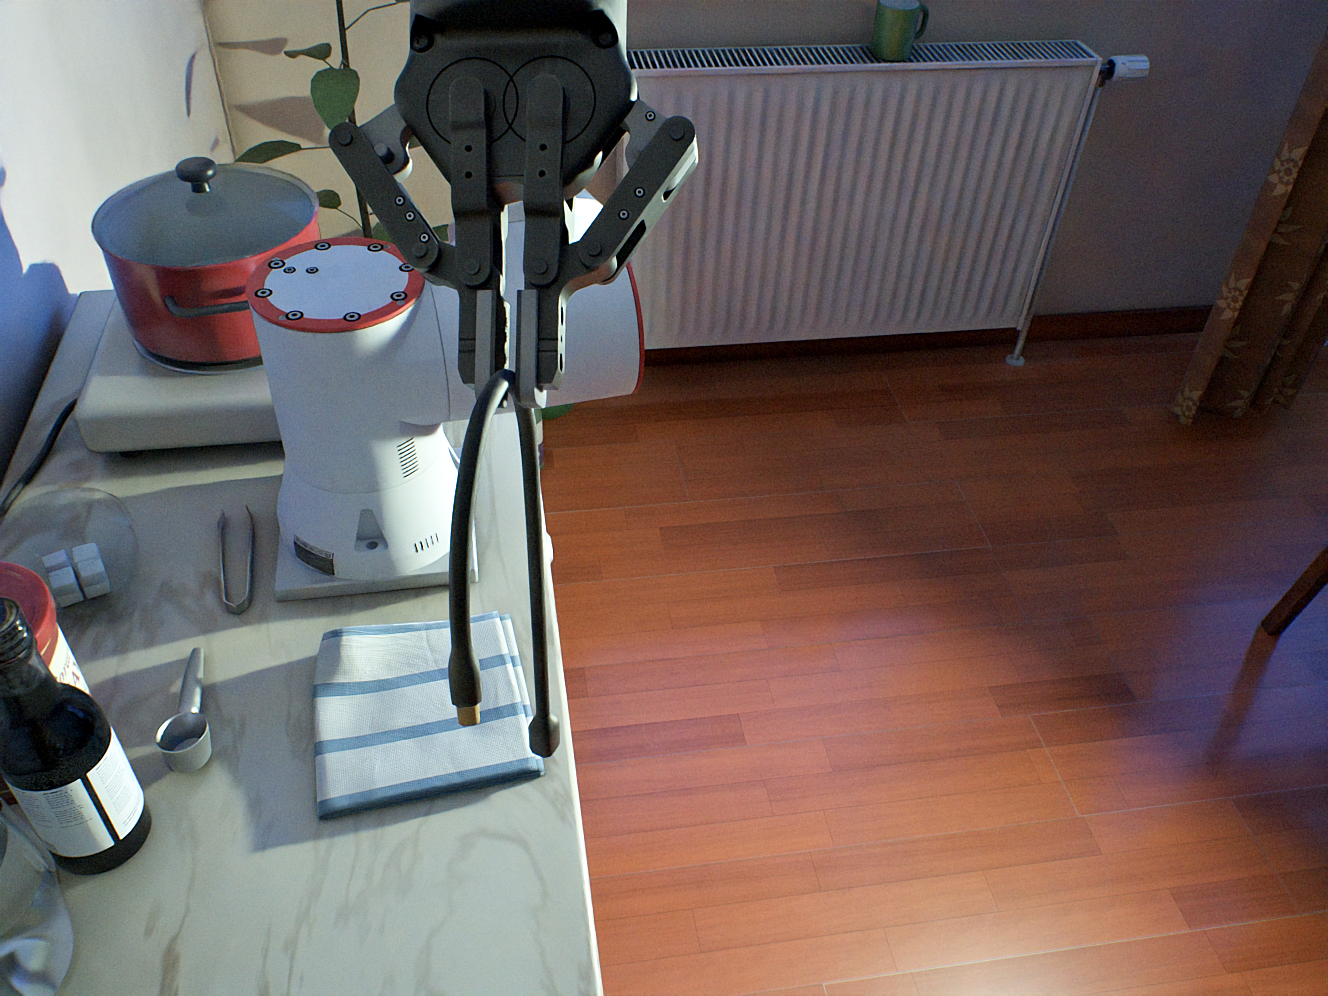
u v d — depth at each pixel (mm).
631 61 2052
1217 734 1834
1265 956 1553
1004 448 2370
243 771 729
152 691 774
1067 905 1599
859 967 1520
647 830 1664
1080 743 1810
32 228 1091
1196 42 2242
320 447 777
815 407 2453
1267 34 2255
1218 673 1931
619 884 1598
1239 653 1966
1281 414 2497
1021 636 1977
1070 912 1591
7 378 1008
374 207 381
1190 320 2705
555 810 716
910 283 2366
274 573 861
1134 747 1808
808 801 1711
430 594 851
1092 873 1638
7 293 1022
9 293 1026
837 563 2096
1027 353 2640
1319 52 1925
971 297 2417
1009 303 2446
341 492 803
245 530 895
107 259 903
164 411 914
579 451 2311
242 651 803
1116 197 2456
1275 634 2003
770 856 1639
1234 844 1683
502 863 687
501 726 754
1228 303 2203
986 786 1743
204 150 1828
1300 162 1994
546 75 372
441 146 382
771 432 2381
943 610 2017
